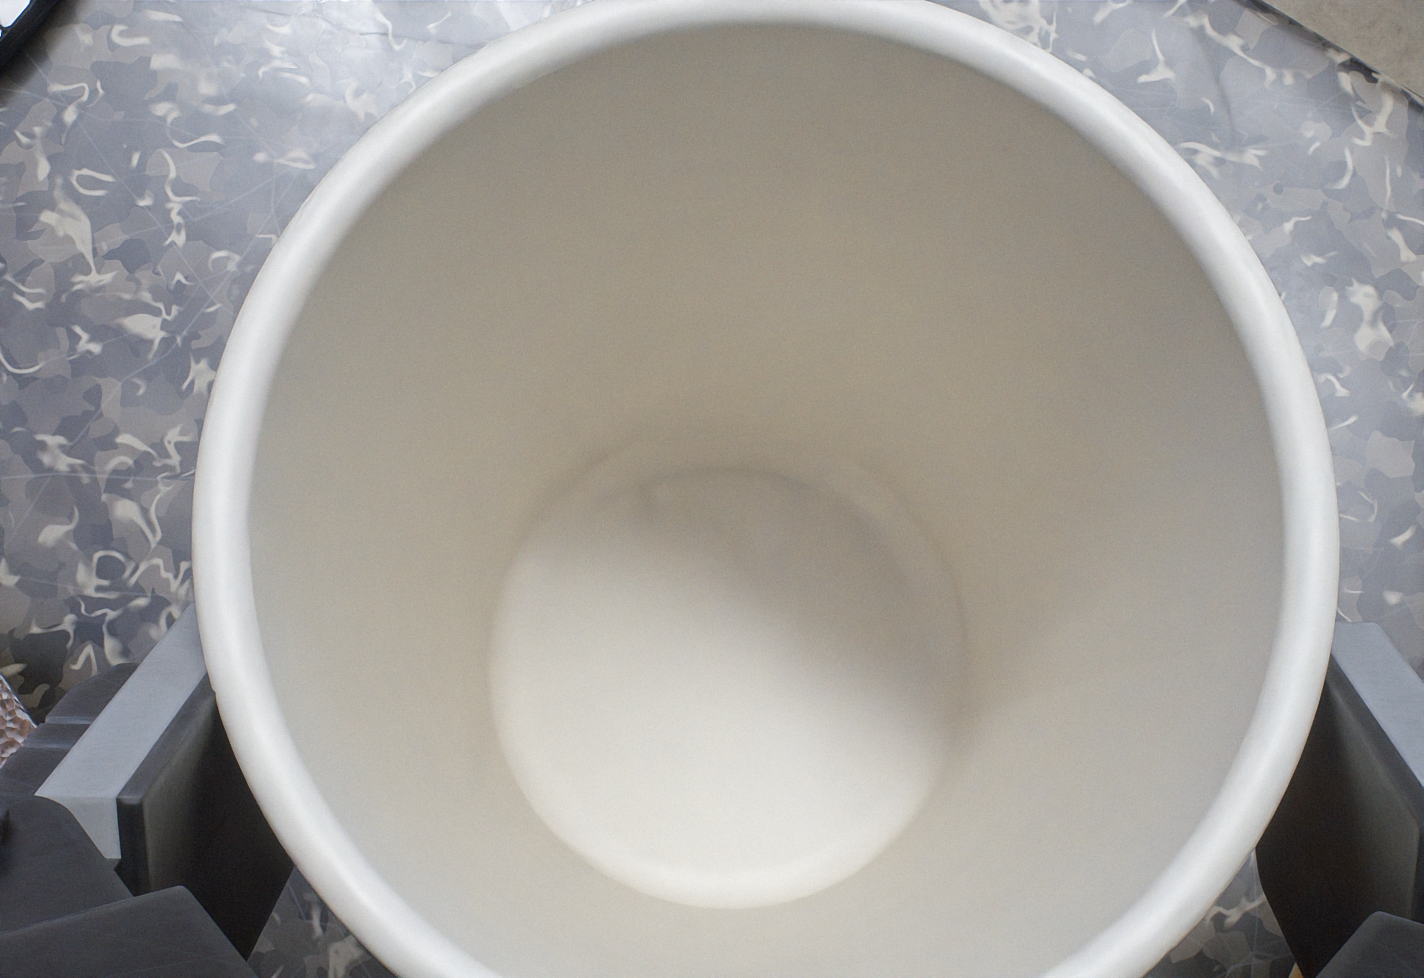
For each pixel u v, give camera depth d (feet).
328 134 0.792
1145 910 0.442
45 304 0.775
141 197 0.785
